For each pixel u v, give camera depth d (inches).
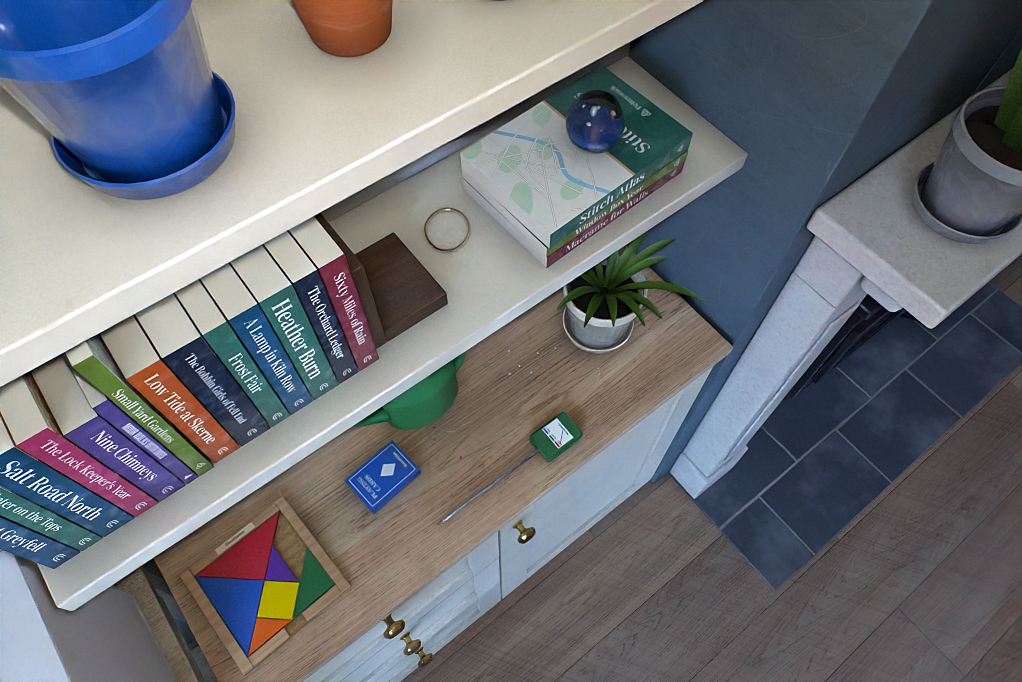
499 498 42.55
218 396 25.95
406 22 22.52
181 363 23.40
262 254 24.61
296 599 39.48
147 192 18.52
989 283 86.99
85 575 26.97
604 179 33.04
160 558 40.75
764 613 68.74
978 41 33.40
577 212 32.10
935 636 67.91
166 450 26.12
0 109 20.55
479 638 67.45
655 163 33.91
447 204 35.63
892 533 72.52
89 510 25.79
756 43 33.28
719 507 73.45
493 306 32.79
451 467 43.45
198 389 24.93
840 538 72.23
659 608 68.87
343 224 34.98
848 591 69.78
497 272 33.69
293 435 29.70
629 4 23.01
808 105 32.81
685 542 71.89
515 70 21.52
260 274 24.21
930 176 34.99
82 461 23.62
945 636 67.92
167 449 26.22
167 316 23.39
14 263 18.02
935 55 30.84
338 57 21.73
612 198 33.32
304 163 19.69
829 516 73.14
